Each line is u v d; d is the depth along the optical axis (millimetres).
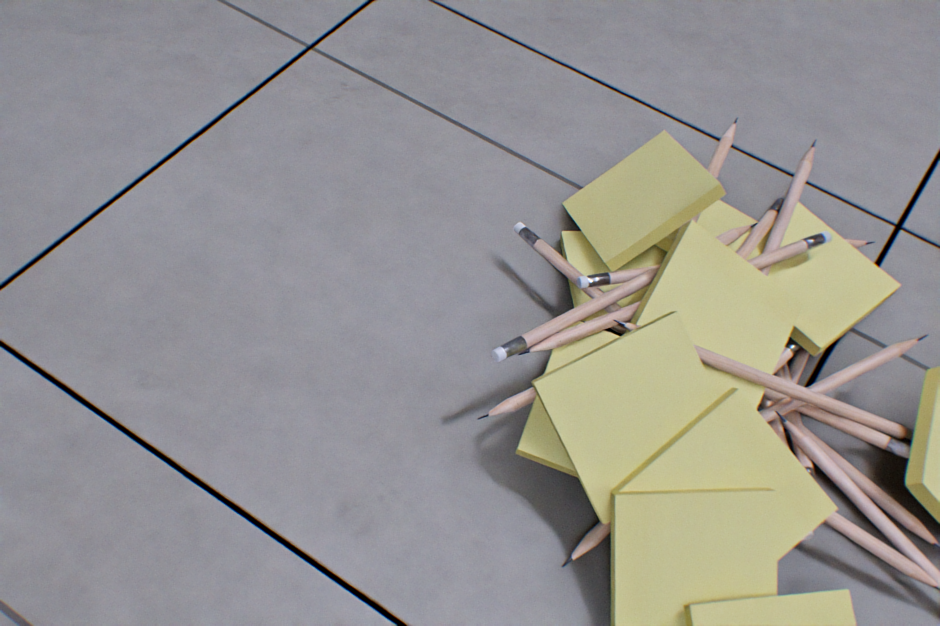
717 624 452
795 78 731
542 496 516
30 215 599
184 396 534
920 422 505
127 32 704
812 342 530
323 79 690
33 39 692
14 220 596
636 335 475
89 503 494
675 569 463
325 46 711
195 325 562
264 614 468
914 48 763
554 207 636
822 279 557
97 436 516
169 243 595
